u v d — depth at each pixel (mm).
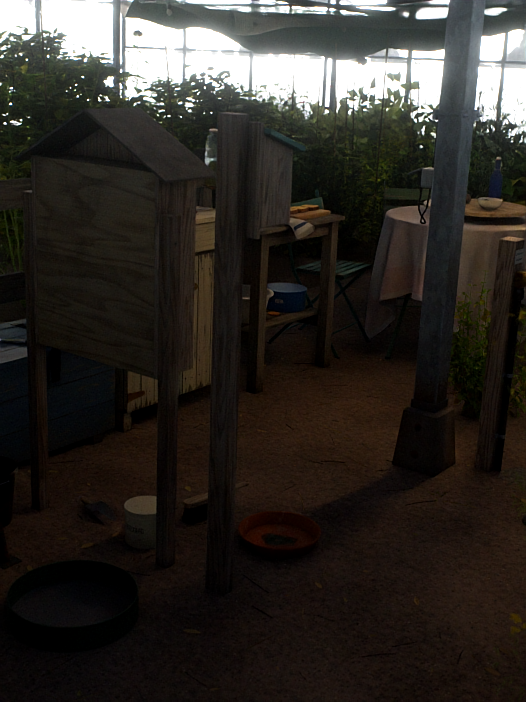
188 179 2816
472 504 3655
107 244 2978
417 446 3908
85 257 3050
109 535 3308
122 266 2957
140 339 2972
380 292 5331
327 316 5116
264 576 3090
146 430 4235
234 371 2782
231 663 2641
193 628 2794
